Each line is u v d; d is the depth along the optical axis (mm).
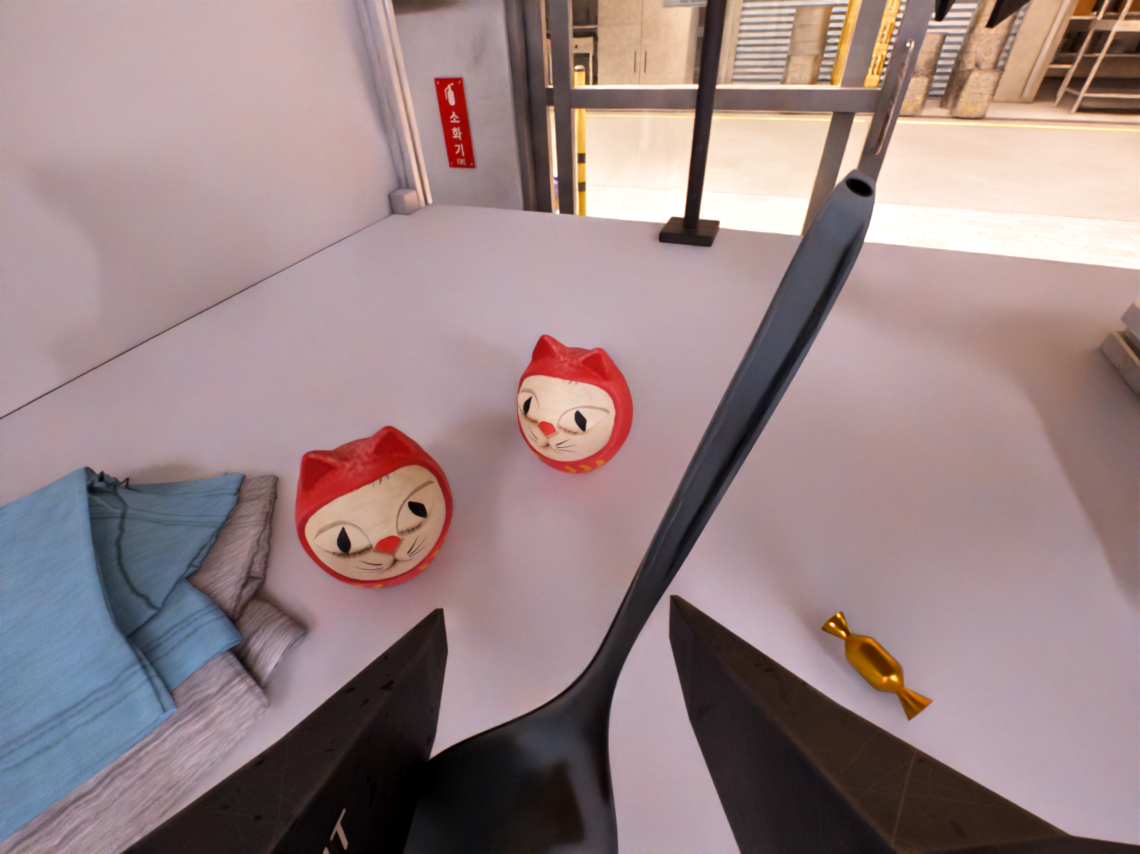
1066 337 377
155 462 312
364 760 61
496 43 1355
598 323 424
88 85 362
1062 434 295
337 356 402
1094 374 340
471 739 80
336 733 61
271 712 195
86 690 177
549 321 431
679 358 377
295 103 520
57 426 346
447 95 1485
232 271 498
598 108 1396
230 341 430
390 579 218
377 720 65
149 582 211
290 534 263
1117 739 174
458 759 77
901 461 284
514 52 1371
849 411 321
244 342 427
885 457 288
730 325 412
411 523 207
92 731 171
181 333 446
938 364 357
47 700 173
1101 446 286
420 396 354
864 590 224
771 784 61
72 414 357
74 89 355
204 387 376
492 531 259
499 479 288
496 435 318
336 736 60
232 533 252
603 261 527
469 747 78
